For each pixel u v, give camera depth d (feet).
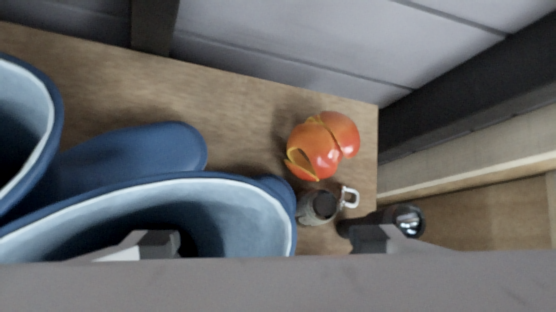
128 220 1.080
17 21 2.195
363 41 2.127
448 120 2.282
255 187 0.659
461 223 3.777
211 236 0.979
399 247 0.390
